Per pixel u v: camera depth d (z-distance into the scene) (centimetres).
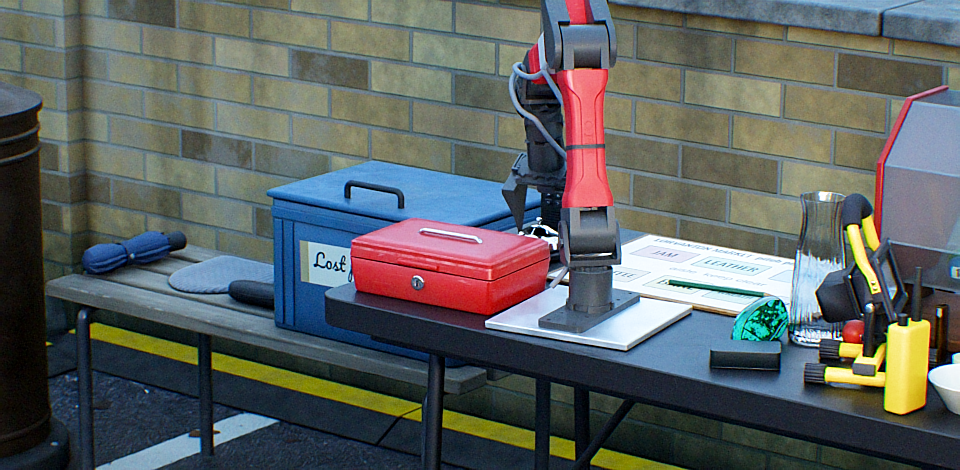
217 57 566.6
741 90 485.7
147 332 598.6
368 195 445.1
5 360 497.2
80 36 591.3
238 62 563.1
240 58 562.5
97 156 596.5
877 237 345.8
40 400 508.7
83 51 592.1
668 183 500.4
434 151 534.5
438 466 377.8
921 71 461.6
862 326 345.8
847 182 475.8
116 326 604.6
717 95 489.2
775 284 375.8
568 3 363.2
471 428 525.4
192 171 578.7
